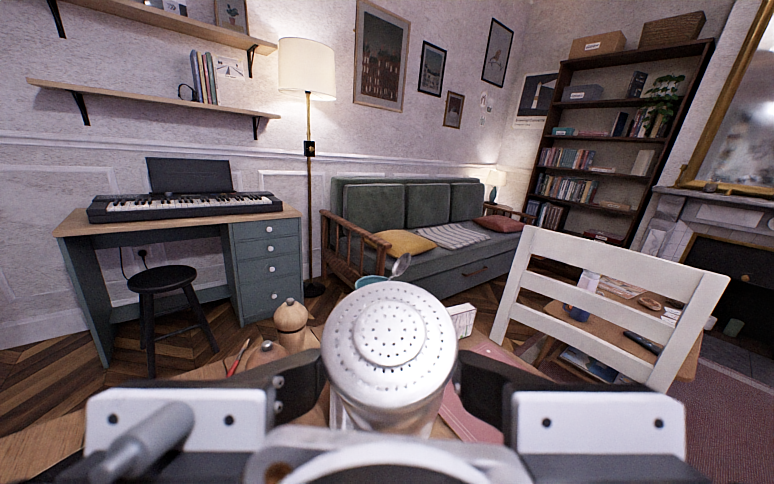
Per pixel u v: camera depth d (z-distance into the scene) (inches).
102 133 51.98
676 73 86.54
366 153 89.69
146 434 2.20
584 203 103.00
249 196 62.38
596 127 104.49
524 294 94.70
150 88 54.01
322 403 16.29
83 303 45.83
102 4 44.15
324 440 2.03
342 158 84.50
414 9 83.70
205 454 2.59
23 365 49.79
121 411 2.64
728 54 70.96
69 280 55.56
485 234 100.11
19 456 12.37
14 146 46.13
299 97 70.07
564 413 2.68
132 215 47.52
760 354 74.52
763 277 72.19
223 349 57.96
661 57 86.63
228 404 2.65
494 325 34.73
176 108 57.34
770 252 70.73
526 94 123.58
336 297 81.46
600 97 102.20
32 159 47.84
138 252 60.20
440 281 77.74
